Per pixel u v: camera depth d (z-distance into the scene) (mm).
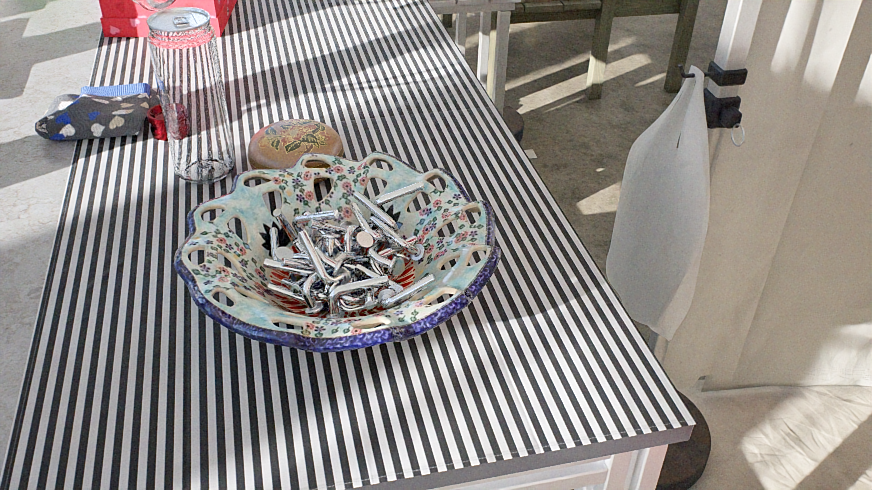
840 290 1485
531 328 709
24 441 602
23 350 679
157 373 659
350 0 1336
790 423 1545
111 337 692
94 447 599
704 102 1079
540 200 871
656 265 1167
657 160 1148
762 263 1345
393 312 631
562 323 715
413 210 852
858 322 1544
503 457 597
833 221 1378
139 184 883
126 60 1136
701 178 1057
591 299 742
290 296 695
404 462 592
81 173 899
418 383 655
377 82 1093
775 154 1206
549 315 723
